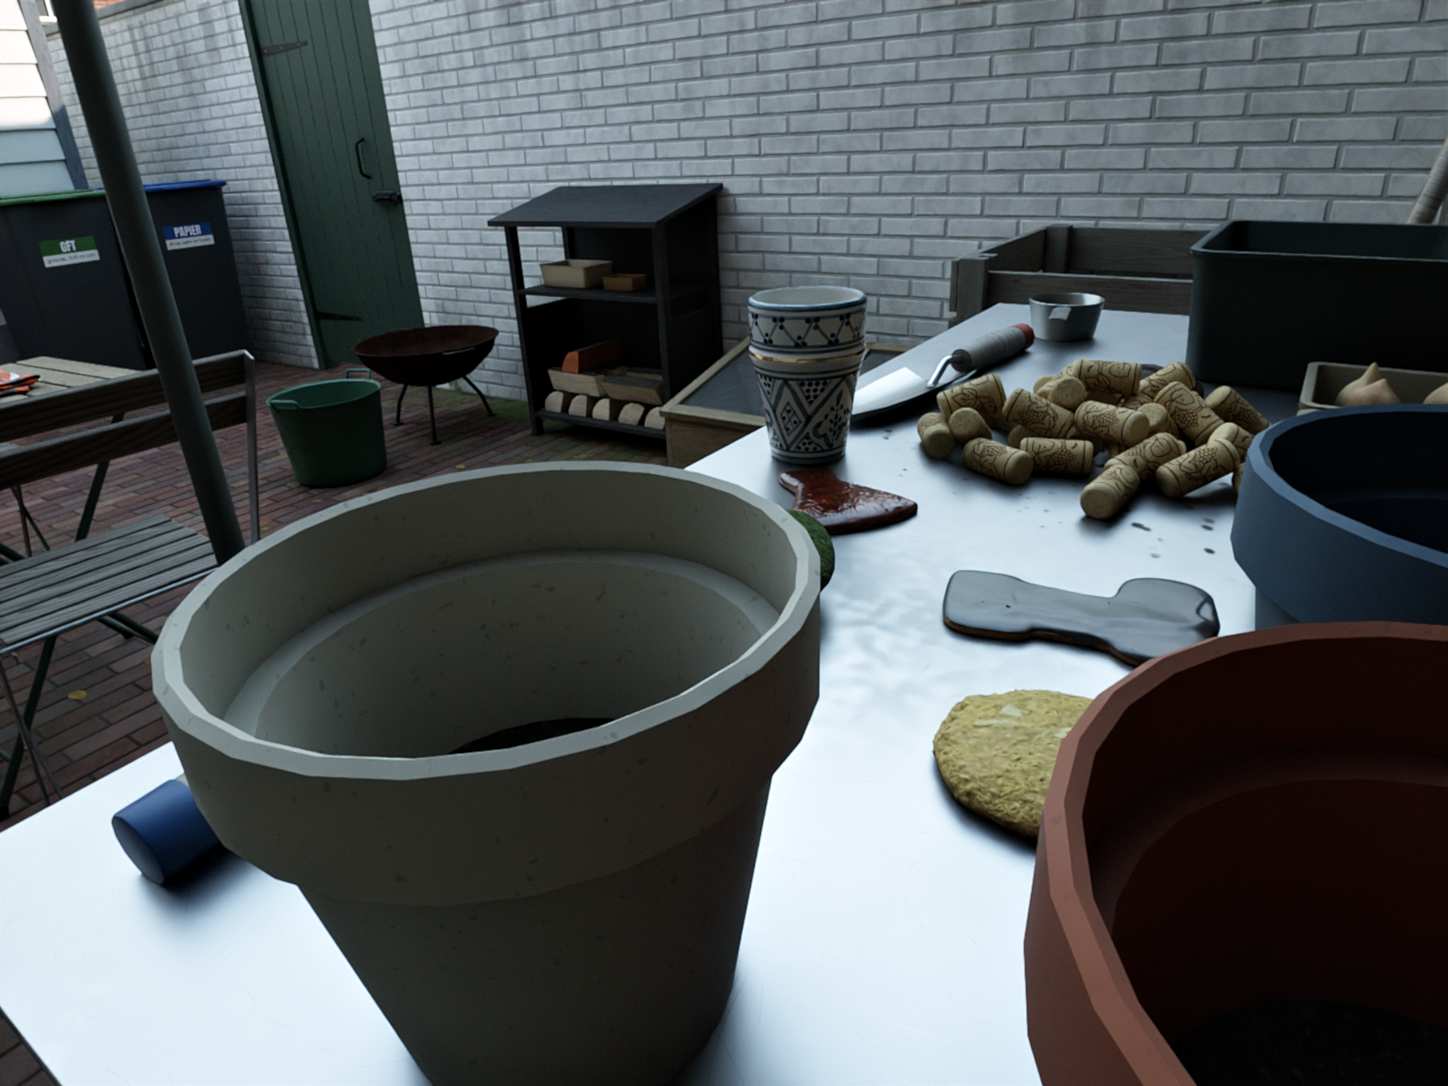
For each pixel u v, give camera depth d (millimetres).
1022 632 388
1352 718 162
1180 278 2382
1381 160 2044
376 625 239
